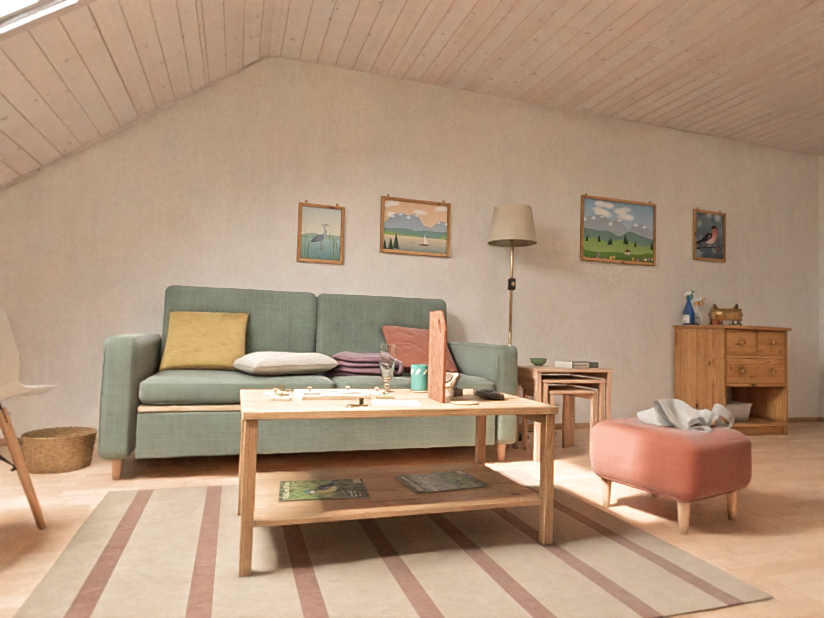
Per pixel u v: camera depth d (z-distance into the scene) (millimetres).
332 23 3003
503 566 1535
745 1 2698
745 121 4155
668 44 3111
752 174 4591
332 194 3461
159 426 2294
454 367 3130
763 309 4577
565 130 4024
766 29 2933
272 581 1402
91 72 2422
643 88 3663
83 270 3009
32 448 2342
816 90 3615
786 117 4059
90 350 3006
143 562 1491
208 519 1842
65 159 3000
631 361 4137
